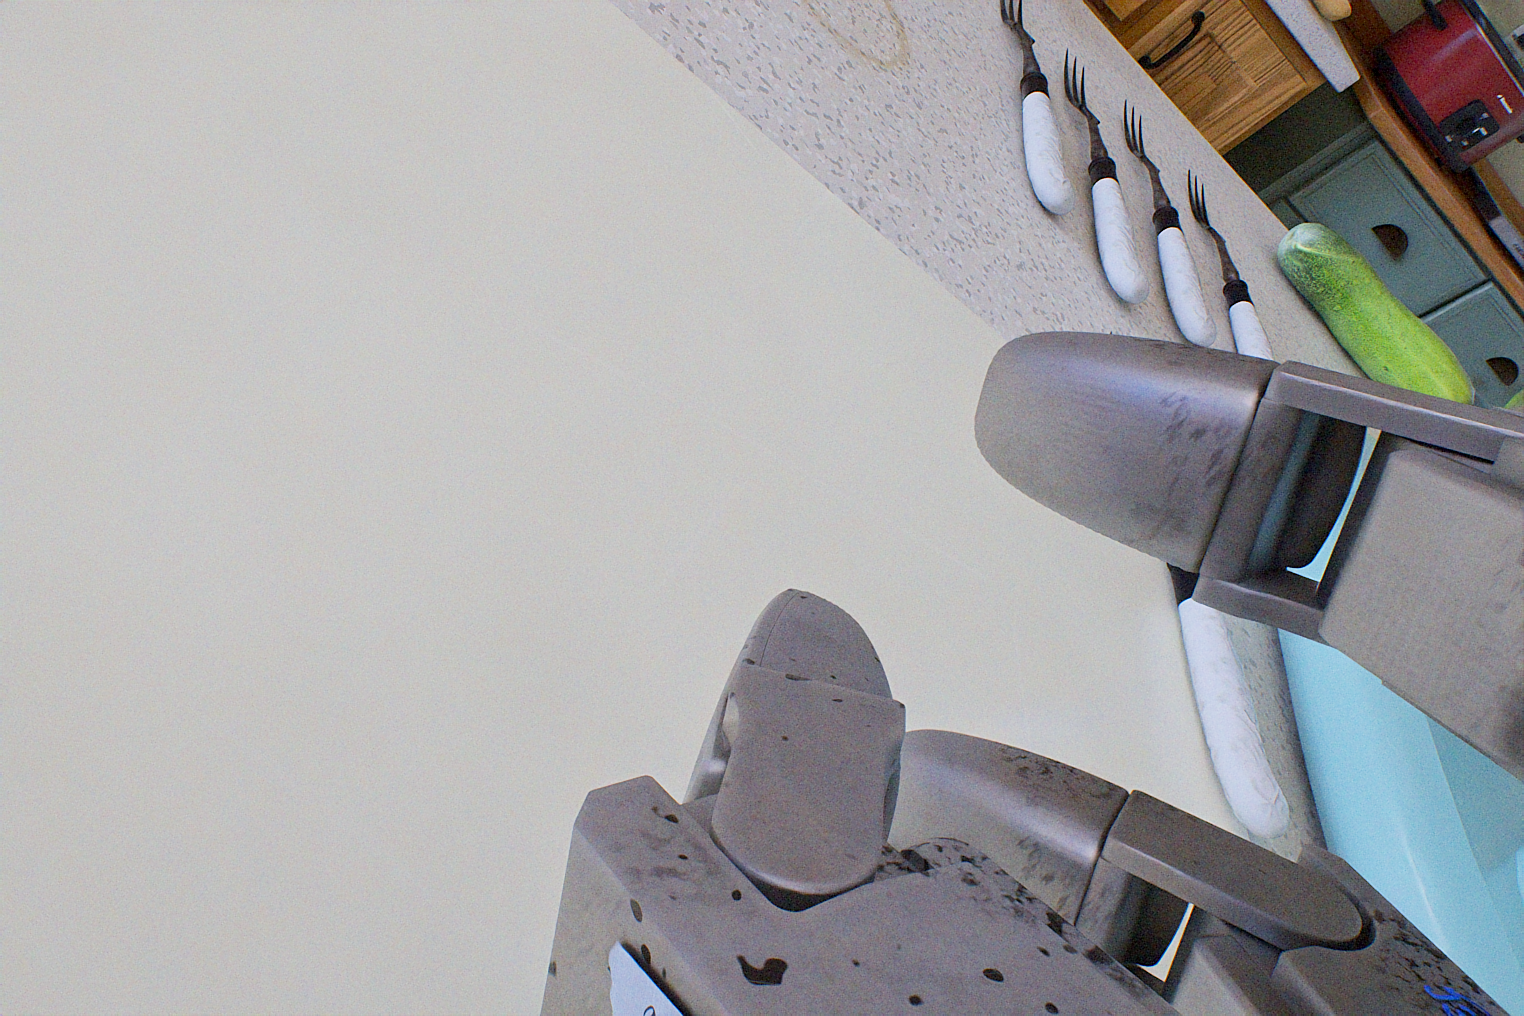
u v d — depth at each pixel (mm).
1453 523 93
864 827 70
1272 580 119
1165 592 345
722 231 267
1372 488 109
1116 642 306
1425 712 100
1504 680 87
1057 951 63
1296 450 113
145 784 127
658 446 214
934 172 382
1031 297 389
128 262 157
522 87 239
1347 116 2128
